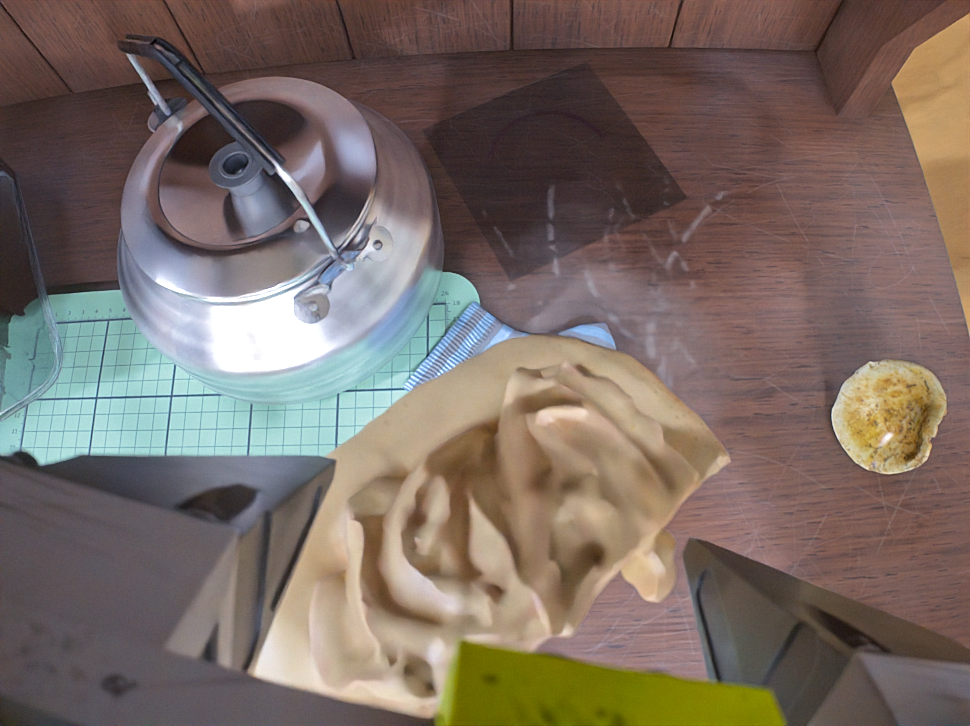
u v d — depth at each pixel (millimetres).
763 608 104
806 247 389
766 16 407
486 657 51
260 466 116
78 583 60
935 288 377
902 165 406
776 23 412
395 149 342
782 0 393
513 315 381
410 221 330
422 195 341
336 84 441
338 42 429
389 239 319
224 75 449
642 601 329
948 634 314
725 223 395
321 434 360
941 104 524
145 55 240
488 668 50
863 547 332
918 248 386
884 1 343
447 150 419
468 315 376
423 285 345
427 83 438
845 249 387
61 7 373
